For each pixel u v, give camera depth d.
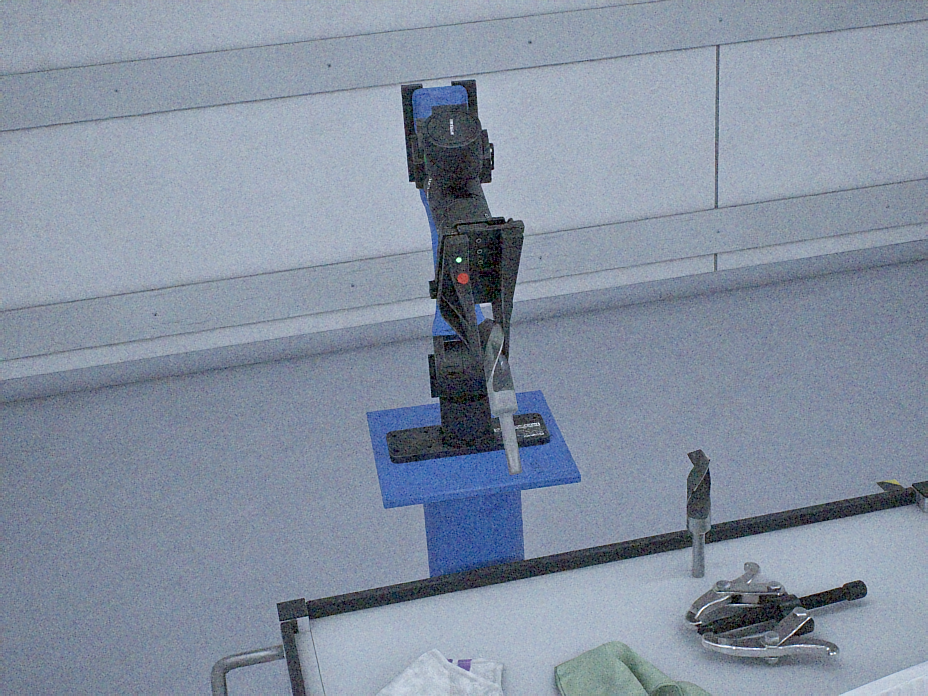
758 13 4.142
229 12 3.803
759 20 4.152
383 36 3.908
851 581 1.425
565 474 1.617
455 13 3.950
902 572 1.433
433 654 1.288
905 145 4.458
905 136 4.445
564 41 4.037
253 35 3.843
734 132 4.300
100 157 3.877
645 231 4.341
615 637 1.365
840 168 4.436
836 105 4.345
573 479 1.616
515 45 4.007
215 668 1.399
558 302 4.387
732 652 1.303
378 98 3.995
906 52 4.329
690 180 4.330
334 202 4.088
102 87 3.784
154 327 4.090
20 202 3.875
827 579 1.431
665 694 1.245
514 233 1.277
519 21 3.982
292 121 3.964
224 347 4.184
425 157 1.324
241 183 4.000
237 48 3.847
